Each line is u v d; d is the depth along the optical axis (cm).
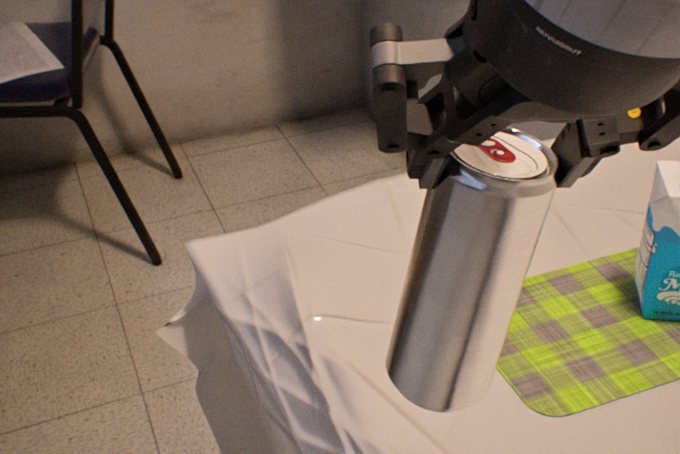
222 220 228.8
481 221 38.8
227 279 89.0
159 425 169.5
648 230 76.8
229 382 108.3
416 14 230.6
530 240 40.2
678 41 22.5
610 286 83.9
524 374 74.1
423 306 42.5
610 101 27.3
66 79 192.3
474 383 44.5
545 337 78.0
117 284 206.7
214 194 239.7
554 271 86.0
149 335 191.3
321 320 77.2
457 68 30.6
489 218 38.7
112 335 191.6
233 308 86.7
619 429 69.3
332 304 80.1
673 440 68.4
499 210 38.4
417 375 44.4
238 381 109.3
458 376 43.8
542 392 72.4
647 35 22.3
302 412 74.9
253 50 258.9
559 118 34.1
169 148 242.4
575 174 39.4
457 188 38.7
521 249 40.1
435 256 40.9
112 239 222.3
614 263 87.0
